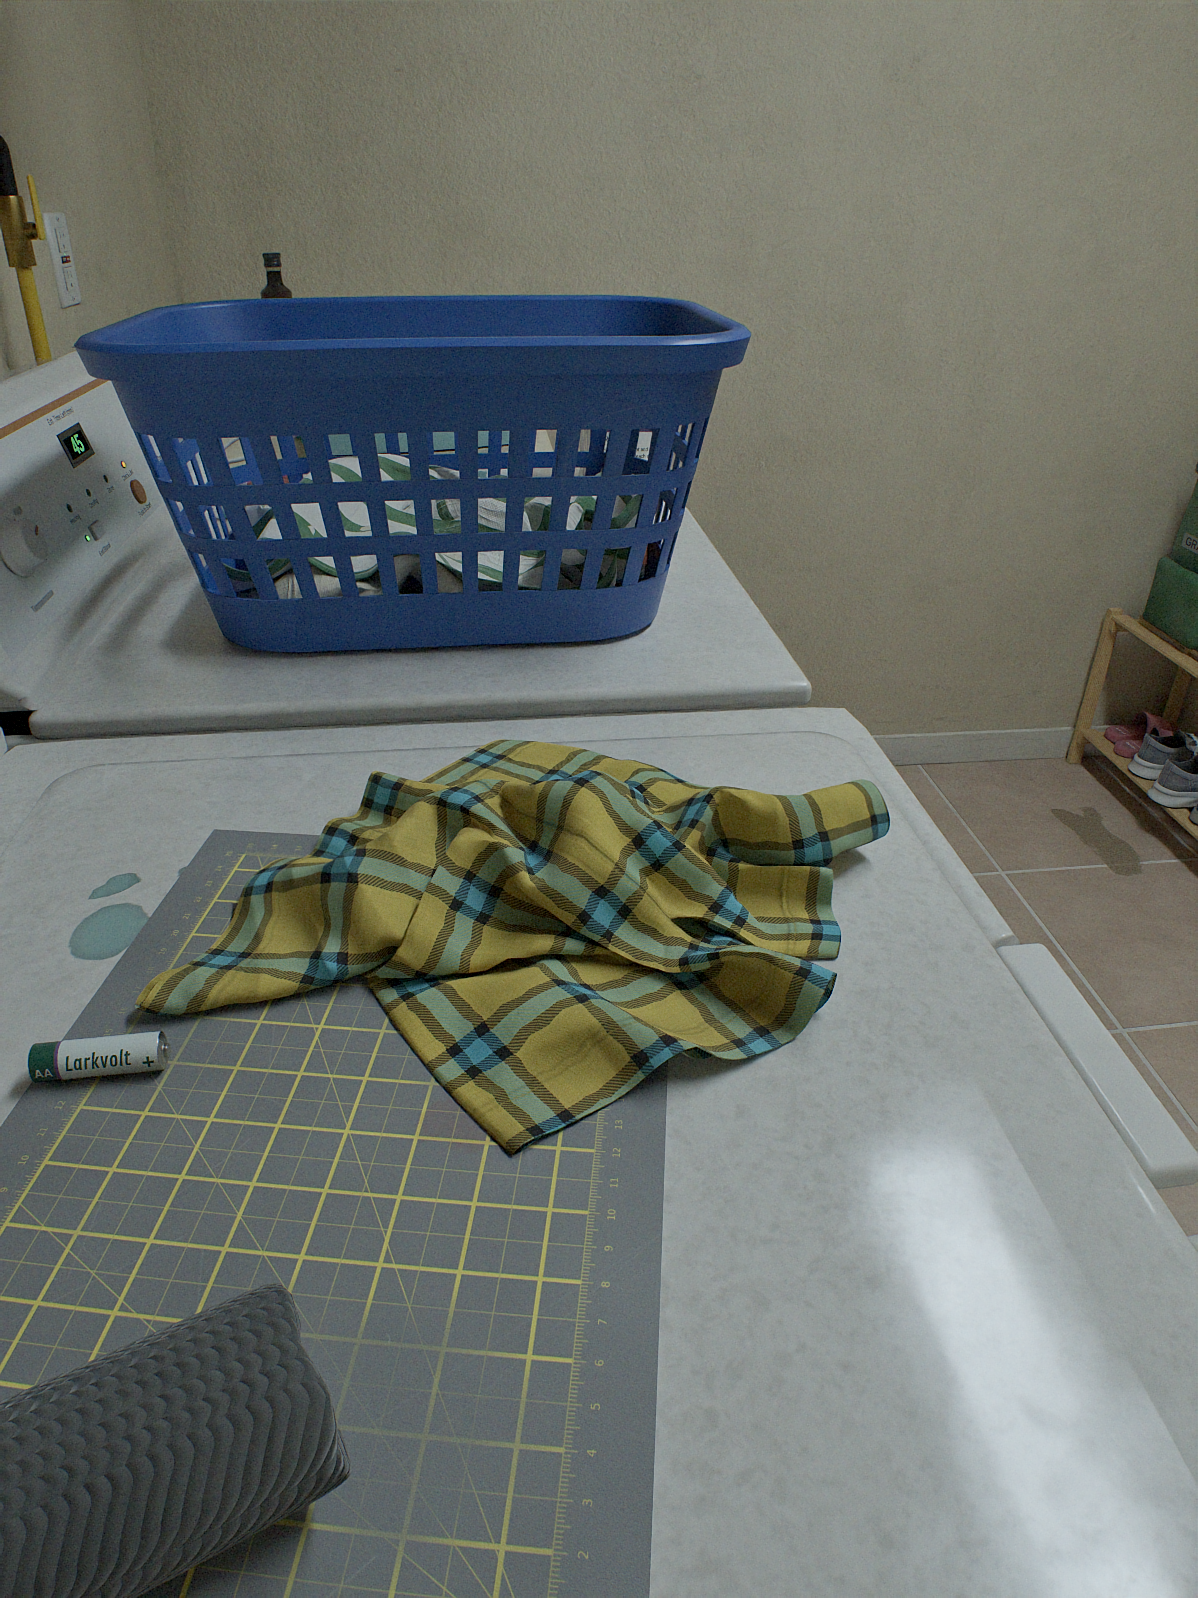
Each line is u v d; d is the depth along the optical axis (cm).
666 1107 36.7
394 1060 38.5
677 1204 33.5
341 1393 27.6
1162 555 229.1
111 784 56.7
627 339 62.4
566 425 66.5
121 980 42.1
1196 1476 25.8
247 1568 23.7
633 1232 32.2
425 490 68.4
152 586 89.6
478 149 172.5
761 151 177.6
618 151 175.1
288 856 50.1
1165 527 225.5
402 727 66.5
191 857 50.4
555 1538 24.5
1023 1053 39.7
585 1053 37.8
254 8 157.5
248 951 43.3
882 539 219.4
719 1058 39.2
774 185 180.7
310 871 44.0
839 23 168.1
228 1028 39.8
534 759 58.9
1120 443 213.9
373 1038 39.5
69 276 127.5
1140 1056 165.7
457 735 65.6
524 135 172.1
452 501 84.6
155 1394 22.1
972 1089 37.9
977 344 199.8
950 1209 33.3
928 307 195.0
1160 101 179.4
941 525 219.3
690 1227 32.7
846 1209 33.3
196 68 160.9
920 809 58.4
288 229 175.4
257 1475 21.7
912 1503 25.4
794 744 61.7
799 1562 24.2
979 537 221.7
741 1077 38.4
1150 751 223.0
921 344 198.6
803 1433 27.0
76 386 89.7
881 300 193.4
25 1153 34.3
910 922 46.7
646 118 172.9
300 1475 22.3
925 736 246.1
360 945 41.3
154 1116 35.9
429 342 61.1
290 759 59.6
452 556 81.5
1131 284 196.6
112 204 145.8
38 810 54.6
